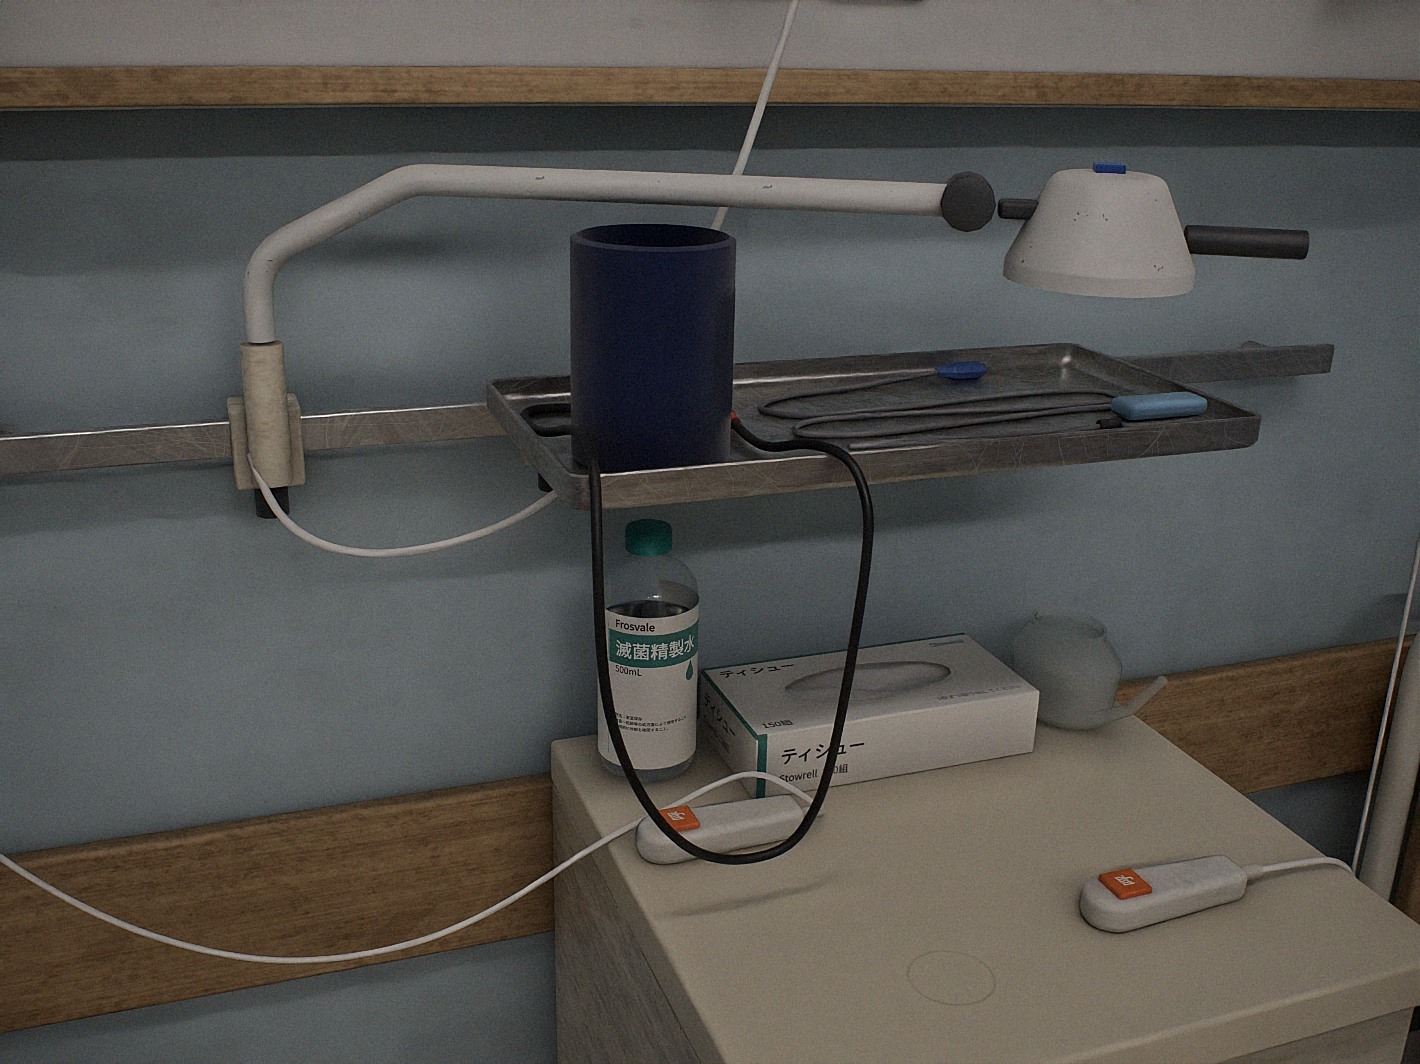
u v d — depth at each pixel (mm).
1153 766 1086
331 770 1077
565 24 876
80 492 949
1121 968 854
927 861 959
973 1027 801
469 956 1174
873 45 949
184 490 972
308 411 984
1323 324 1268
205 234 924
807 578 1167
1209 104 1049
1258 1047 832
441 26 852
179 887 1044
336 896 1091
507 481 1051
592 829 1004
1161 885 898
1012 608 1250
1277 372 1216
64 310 909
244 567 1004
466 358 1011
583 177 818
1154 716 1324
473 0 853
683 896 915
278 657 1034
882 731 1046
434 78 856
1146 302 1194
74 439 899
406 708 1082
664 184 812
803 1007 815
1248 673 1348
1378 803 1320
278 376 886
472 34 860
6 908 1003
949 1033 796
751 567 1146
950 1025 803
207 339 946
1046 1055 780
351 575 1033
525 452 857
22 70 779
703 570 1132
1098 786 1057
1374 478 1351
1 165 869
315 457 996
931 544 1199
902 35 954
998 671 1117
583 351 809
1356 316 1278
